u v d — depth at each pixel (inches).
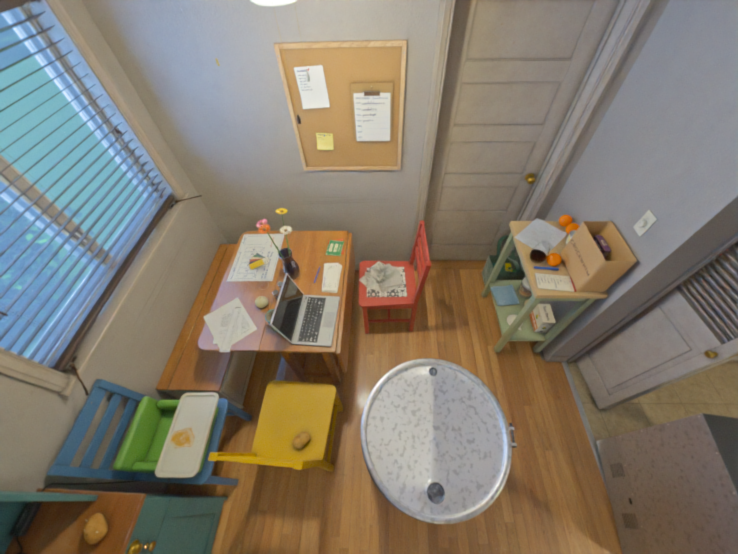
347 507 70.29
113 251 59.81
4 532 40.99
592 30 57.10
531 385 86.10
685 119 47.74
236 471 75.14
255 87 63.09
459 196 90.58
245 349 63.40
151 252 67.40
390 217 91.95
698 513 48.97
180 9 52.79
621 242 60.01
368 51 57.03
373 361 91.60
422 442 48.99
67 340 52.05
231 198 87.36
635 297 61.53
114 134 63.27
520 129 73.22
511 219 96.98
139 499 44.53
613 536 65.75
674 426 55.45
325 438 63.25
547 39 58.82
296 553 65.55
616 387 75.14
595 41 58.49
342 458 76.37
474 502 44.06
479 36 58.80
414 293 84.74
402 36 55.44
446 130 73.93
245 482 73.70
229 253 95.36
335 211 90.52
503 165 81.74
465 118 71.83
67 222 51.27
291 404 67.55
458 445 48.59
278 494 72.10
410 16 53.03
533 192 86.64
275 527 68.34
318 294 71.36
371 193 84.81
